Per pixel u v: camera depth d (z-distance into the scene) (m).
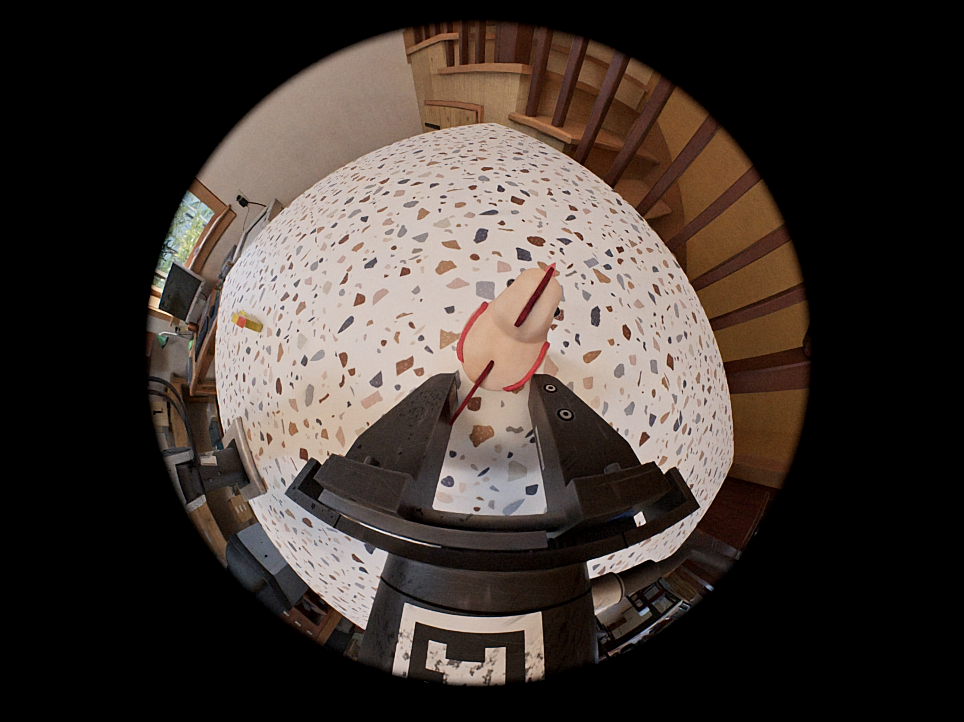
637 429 0.155
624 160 0.201
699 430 0.151
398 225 0.195
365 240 0.191
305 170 0.455
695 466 0.139
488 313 0.104
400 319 0.172
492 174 0.221
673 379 0.166
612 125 0.312
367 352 0.165
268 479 0.125
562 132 0.243
